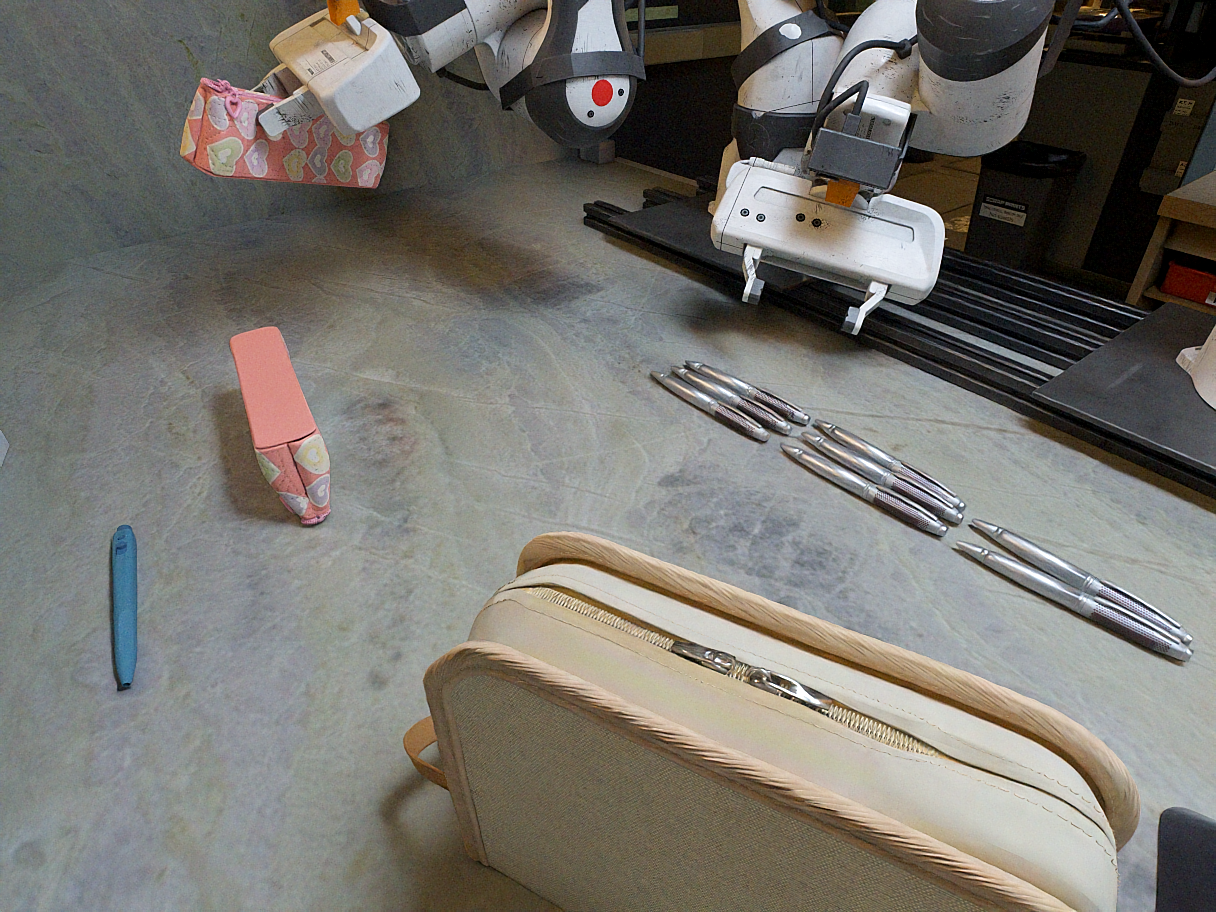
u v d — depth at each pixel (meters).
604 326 0.769
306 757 0.369
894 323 0.705
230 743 0.375
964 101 0.603
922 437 0.600
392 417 0.628
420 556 0.488
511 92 0.650
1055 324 0.704
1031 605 0.450
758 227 0.649
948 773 0.187
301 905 0.311
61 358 0.720
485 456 0.581
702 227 0.914
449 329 0.765
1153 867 0.321
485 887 0.318
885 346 0.713
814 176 0.617
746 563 0.482
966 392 0.659
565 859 0.276
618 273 0.887
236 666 0.415
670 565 0.252
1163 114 2.728
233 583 0.468
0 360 0.718
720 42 1.753
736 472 0.562
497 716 0.243
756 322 0.776
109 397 0.657
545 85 0.601
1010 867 0.171
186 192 0.994
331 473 0.563
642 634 0.233
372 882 0.319
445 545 0.497
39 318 0.797
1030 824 0.175
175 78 0.926
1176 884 0.307
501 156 1.265
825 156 0.574
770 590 0.462
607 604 0.239
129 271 0.907
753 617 0.240
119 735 0.378
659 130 1.829
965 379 0.658
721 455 0.581
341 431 0.610
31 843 0.331
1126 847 0.328
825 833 0.187
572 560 0.273
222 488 0.548
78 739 0.375
